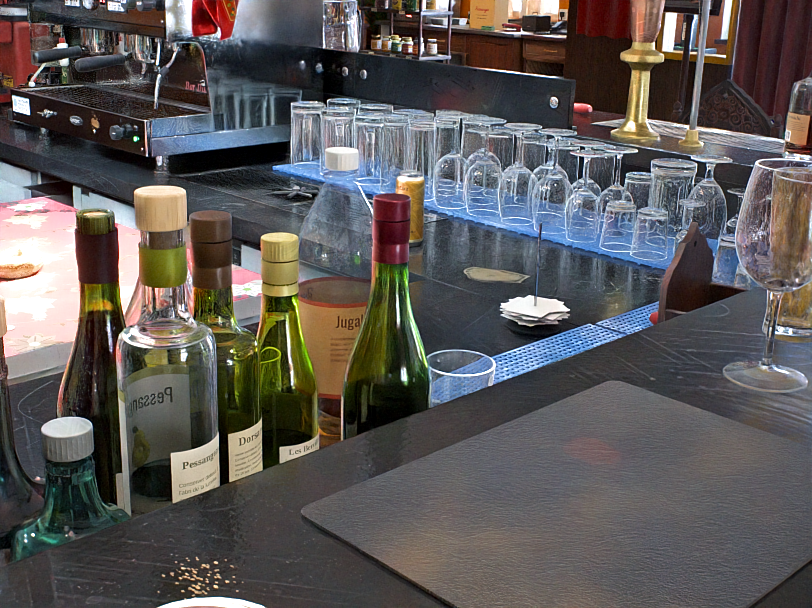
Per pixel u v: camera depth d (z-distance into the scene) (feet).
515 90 7.691
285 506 2.326
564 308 5.068
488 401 2.909
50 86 9.641
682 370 3.176
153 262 2.450
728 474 2.516
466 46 28.857
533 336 4.989
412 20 30.598
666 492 2.421
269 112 8.694
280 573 2.075
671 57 19.875
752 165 6.488
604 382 3.041
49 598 1.972
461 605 1.975
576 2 21.172
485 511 2.313
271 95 8.667
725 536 2.243
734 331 3.528
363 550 2.146
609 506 2.351
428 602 1.998
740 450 2.643
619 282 5.870
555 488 2.423
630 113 7.334
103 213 2.784
